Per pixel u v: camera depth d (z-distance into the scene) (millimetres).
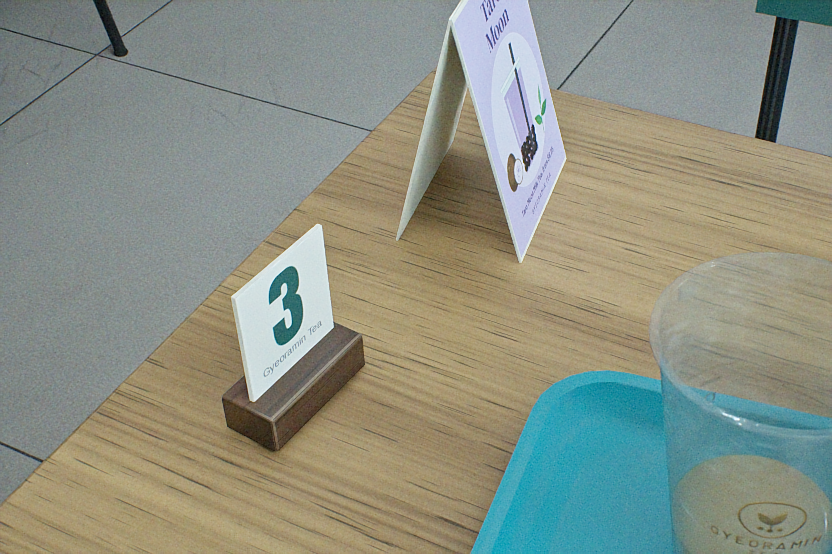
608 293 670
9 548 560
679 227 709
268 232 1926
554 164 742
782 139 2052
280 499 574
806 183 734
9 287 1854
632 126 785
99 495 580
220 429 608
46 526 568
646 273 681
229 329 661
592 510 558
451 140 773
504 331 651
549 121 735
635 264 687
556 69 2241
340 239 714
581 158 762
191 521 567
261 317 570
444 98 681
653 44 2291
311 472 585
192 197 2001
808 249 690
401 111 809
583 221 717
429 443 596
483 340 647
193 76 2274
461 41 620
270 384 596
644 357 633
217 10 2453
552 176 738
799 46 2264
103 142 2127
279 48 2336
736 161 753
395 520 562
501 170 665
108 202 2000
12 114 2204
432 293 676
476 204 733
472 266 691
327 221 726
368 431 603
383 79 2240
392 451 593
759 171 745
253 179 2031
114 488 583
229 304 676
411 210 717
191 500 576
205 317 669
